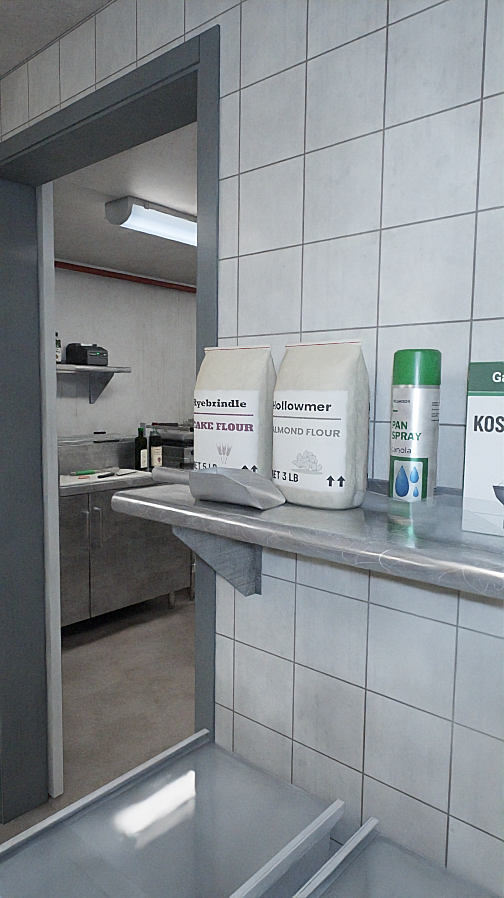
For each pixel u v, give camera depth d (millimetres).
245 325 1140
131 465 3920
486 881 897
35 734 2007
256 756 1191
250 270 1123
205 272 1187
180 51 1194
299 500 931
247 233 1122
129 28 1304
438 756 936
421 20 880
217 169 1153
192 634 3498
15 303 1848
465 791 910
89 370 3823
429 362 810
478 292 851
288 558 1107
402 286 926
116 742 2409
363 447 913
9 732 1936
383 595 981
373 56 933
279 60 1050
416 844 970
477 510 763
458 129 855
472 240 852
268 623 1149
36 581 1969
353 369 884
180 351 4779
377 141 938
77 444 3610
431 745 942
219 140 1153
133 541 3500
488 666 875
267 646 1154
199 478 944
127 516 3454
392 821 997
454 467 890
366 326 971
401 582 959
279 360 1092
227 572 1096
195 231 2965
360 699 1023
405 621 958
